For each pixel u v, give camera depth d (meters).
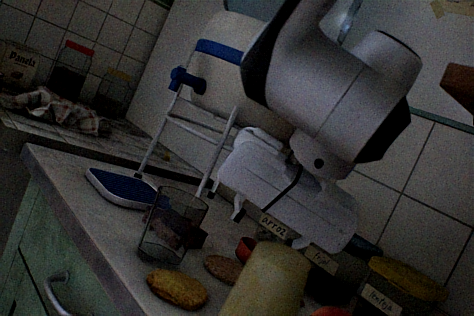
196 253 0.713
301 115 0.452
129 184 0.869
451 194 0.781
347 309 0.751
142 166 0.974
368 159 0.455
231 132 1.254
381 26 0.982
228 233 0.895
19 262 0.856
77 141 1.006
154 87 1.613
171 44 1.604
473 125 0.787
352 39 1.032
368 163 0.918
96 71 1.590
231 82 0.822
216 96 0.845
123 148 1.150
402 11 0.952
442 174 0.802
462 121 0.803
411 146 0.859
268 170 0.599
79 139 1.034
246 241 0.776
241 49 0.810
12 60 1.264
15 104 1.011
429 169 0.822
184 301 0.516
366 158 0.452
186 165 1.298
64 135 1.008
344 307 0.755
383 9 0.989
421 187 0.824
